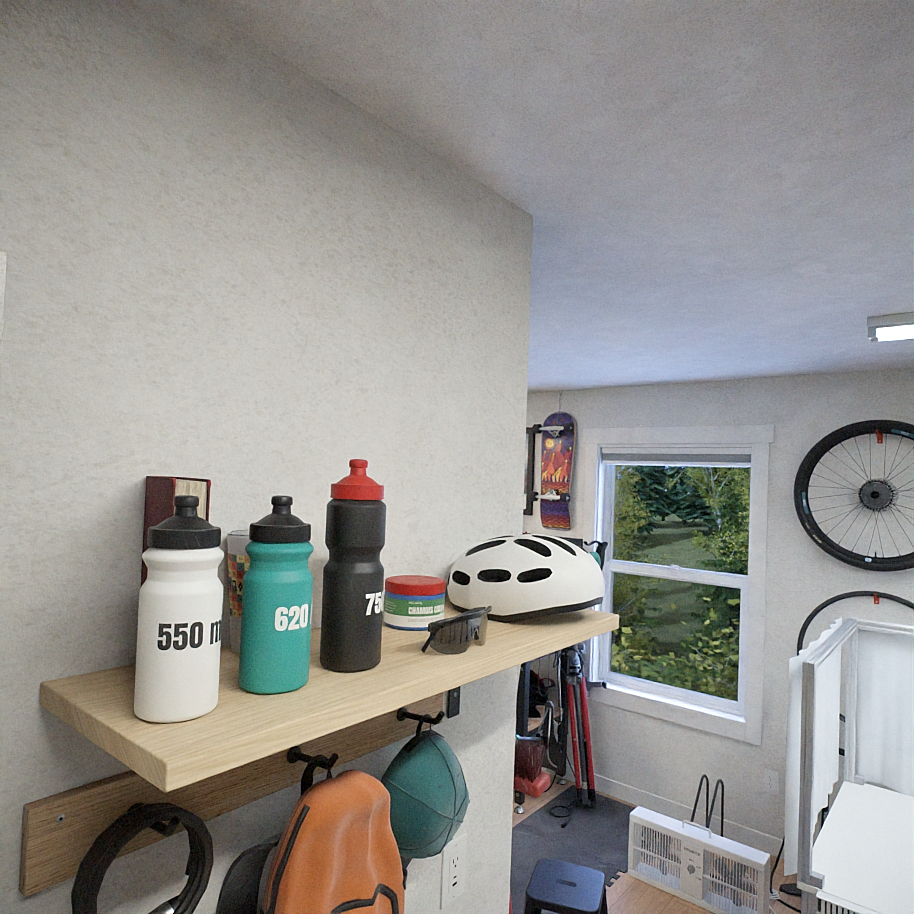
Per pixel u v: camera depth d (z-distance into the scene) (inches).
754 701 130.59
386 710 27.37
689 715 138.68
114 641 29.19
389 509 42.72
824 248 60.80
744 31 32.27
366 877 33.33
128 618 29.66
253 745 22.34
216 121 32.74
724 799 134.05
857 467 121.66
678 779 140.23
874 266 65.12
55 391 27.20
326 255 38.35
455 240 47.70
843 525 122.69
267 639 26.14
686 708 138.89
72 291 27.66
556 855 124.29
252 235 34.44
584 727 145.03
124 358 29.38
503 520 52.97
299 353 36.92
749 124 40.53
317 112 37.69
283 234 35.97
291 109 36.27
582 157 45.46
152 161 30.25
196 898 29.12
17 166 26.01
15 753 26.22
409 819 38.45
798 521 127.61
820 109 38.64
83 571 28.14
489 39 33.58
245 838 34.57
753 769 130.79
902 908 62.48
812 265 65.52
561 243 62.09
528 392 168.87
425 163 45.03
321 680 28.37
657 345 105.98
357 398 40.40
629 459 151.57
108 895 29.11
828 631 82.68
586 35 33.00
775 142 42.52
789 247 60.89
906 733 87.00
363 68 36.38
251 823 34.85
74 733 27.93
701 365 122.07
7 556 25.92
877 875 67.75
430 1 31.04
